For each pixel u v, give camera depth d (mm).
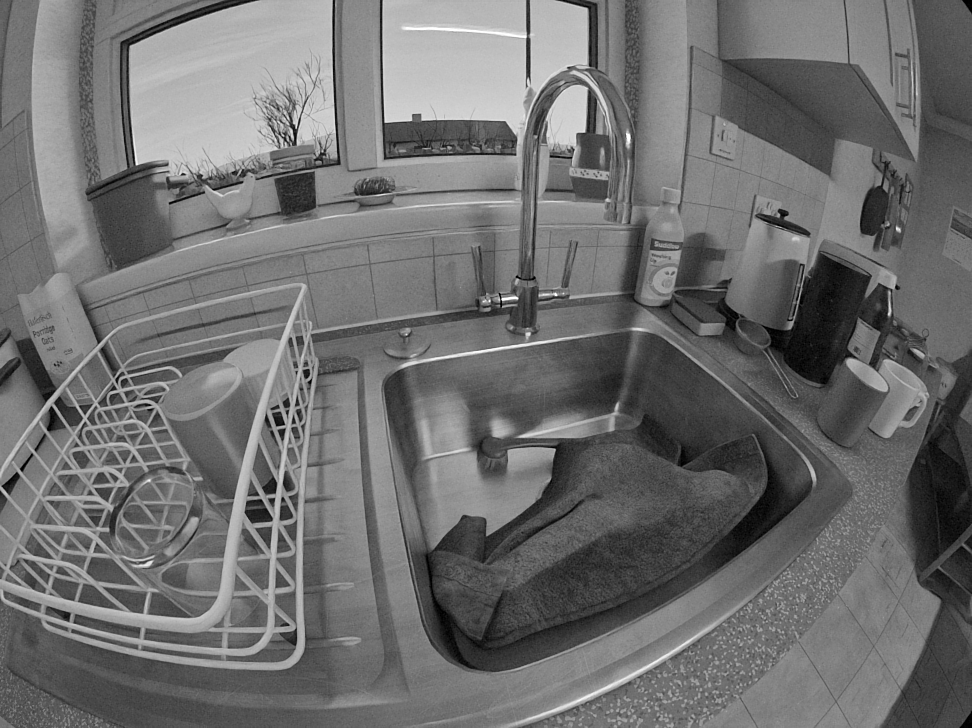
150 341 450
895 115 251
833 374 432
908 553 665
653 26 471
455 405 520
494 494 491
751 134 549
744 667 140
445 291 579
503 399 540
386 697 151
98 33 212
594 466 424
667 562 325
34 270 284
